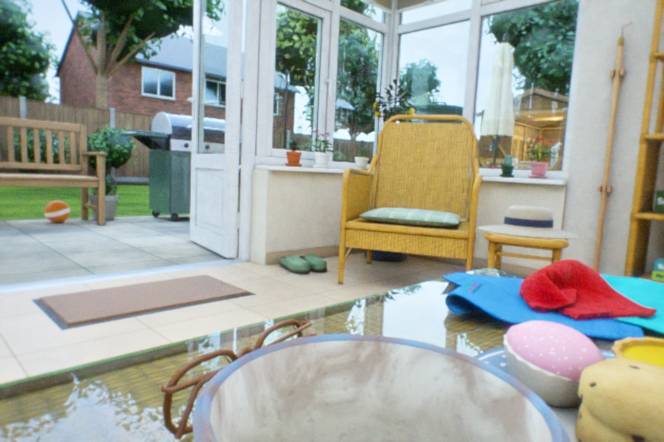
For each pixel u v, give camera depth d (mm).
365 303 541
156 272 2427
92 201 4326
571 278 564
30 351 1378
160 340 1514
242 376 121
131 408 290
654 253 2299
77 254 2792
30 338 1476
